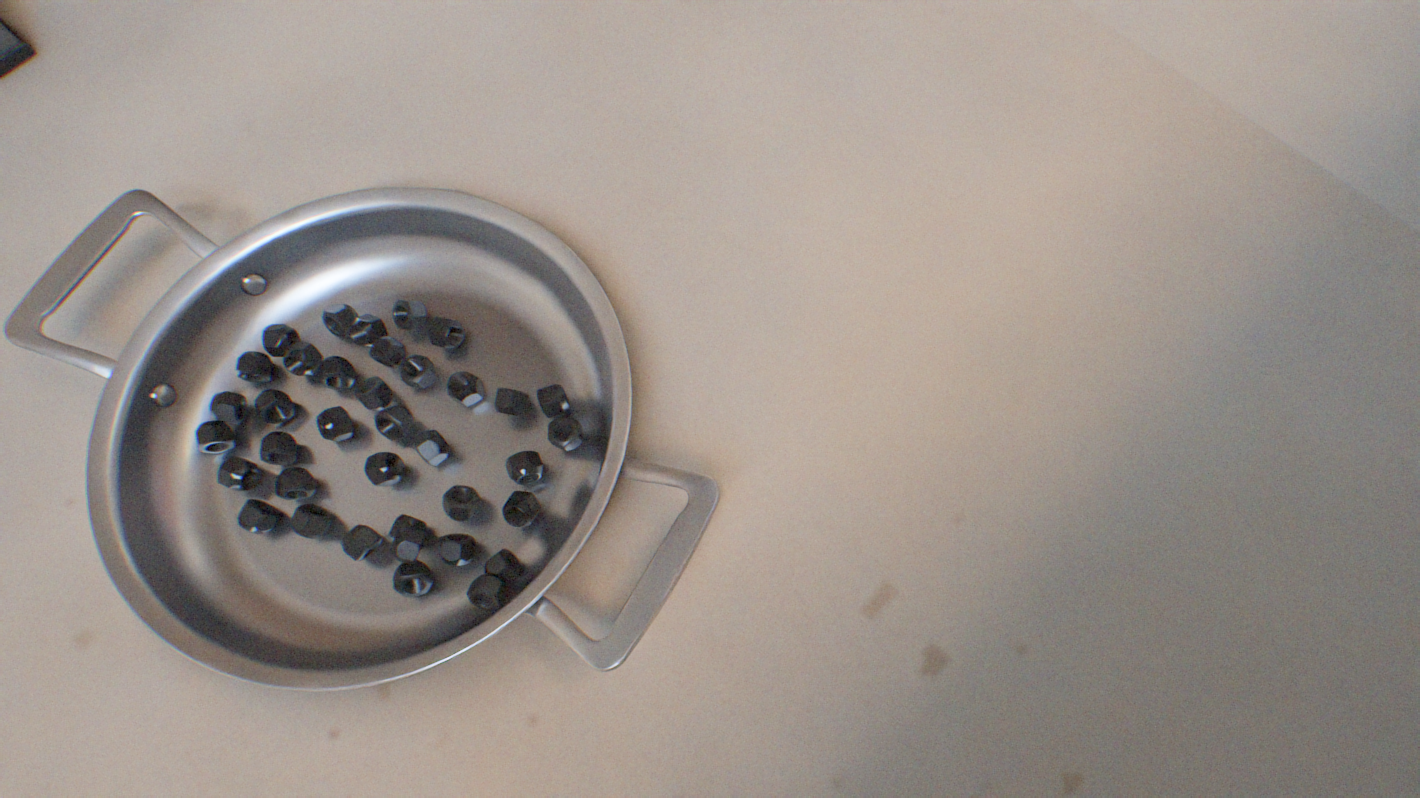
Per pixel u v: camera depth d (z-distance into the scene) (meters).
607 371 0.586
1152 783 0.526
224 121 0.678
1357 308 0.621
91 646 0.556
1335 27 0.697
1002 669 0.547
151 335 0.567
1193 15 0.702
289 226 0.592
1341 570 0.564
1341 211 0.646
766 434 0.596
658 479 0.525
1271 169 0.657
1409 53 0.689
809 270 0.634
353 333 0.602
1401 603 0.558
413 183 0.660
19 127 0.678
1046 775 0.528
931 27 0.700
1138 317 0.620
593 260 0.638
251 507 0.557
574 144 0.669
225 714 0.543
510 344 0.614
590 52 0.695
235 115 0.680
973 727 0.537
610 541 0.574
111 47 0.701
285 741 0.537
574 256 0.578
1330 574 0.564
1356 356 0.610
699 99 0.680
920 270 0.633
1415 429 0.593
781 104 0.678
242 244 0.586
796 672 0.548
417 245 0.623
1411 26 0.697
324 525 0.562
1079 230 0.642
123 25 0.708
